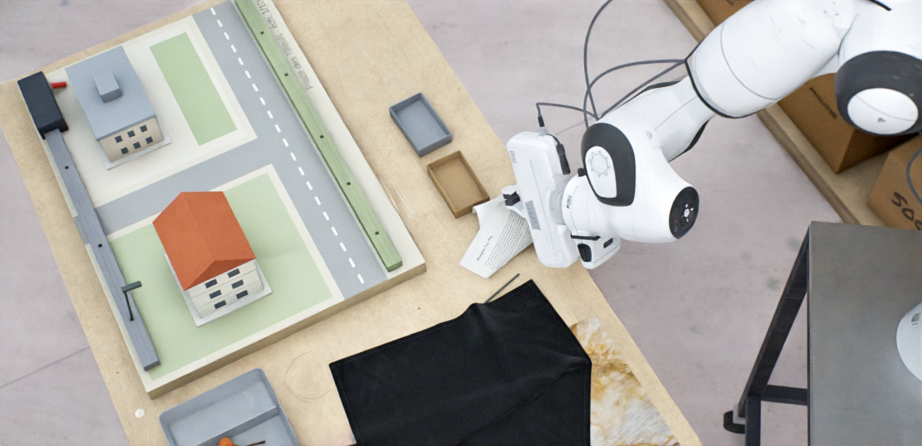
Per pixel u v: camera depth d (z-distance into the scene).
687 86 1.602
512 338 1.800
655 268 2.765
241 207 1.910
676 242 2.797
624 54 3.080
